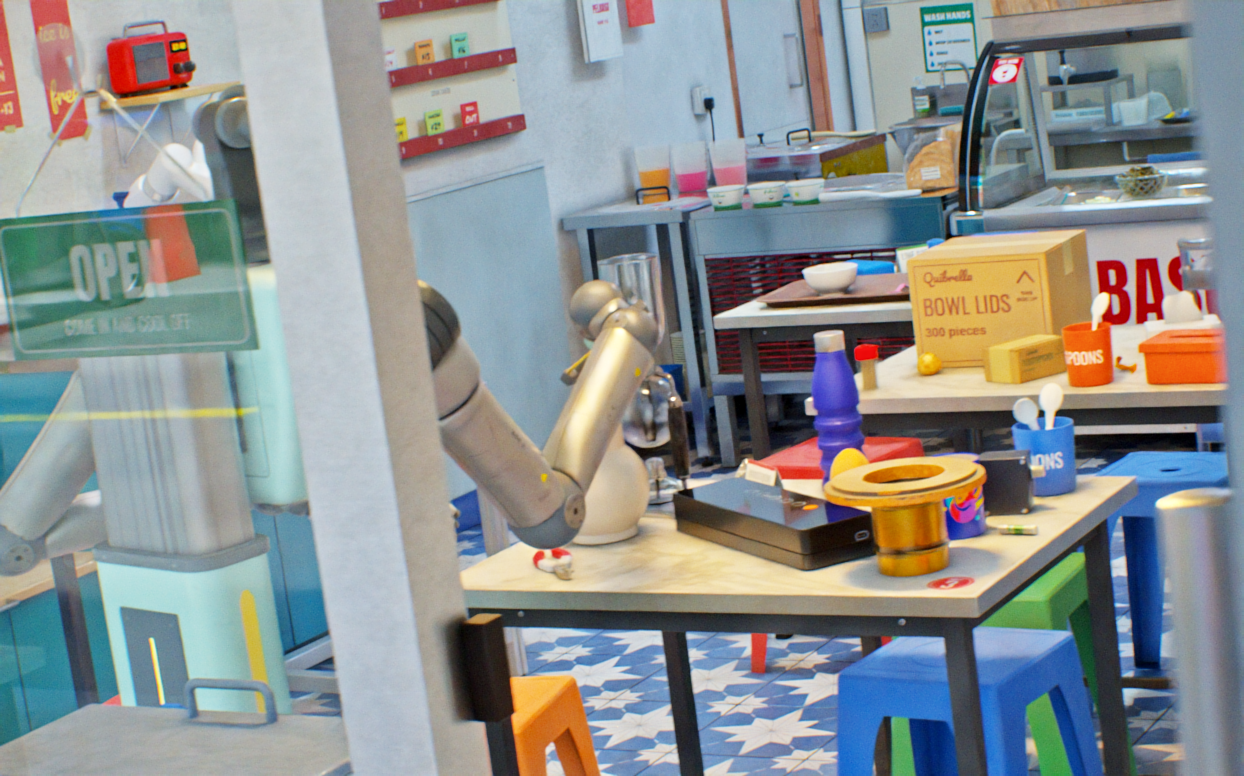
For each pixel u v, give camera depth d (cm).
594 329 334.1
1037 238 463.7
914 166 723.9
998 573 315.9
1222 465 483.4
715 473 754.8
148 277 203.9
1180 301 446.3
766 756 491.6
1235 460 62.6
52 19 582.4
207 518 293.1
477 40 731.5
